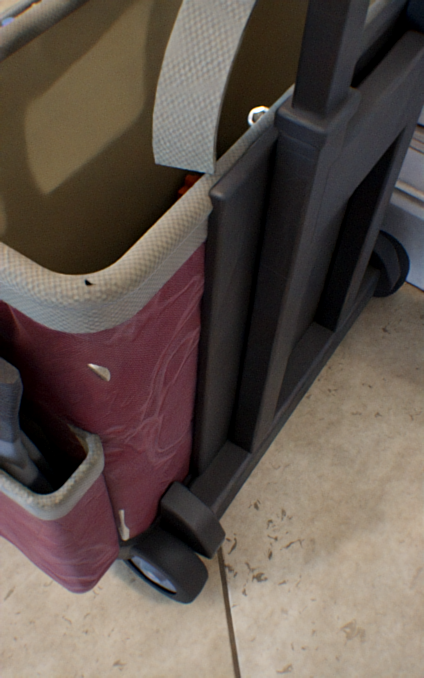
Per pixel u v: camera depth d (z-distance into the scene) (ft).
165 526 1.905
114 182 2.041
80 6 1.406
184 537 1.873
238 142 1.156
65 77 1.595
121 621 1.976
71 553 1.477
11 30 1.294
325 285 2.117
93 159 1.889
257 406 1.763
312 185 1.148
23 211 1.736
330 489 2.226
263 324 1.496
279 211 1.226
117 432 1.326
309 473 2.254
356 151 1.277
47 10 1.341
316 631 1.986
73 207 1.921
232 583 2.049
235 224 1.166
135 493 1.606
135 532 1.817
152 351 1.234
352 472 2.263
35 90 1.524
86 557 1.558
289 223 1.233
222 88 1.015
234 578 2.057
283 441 2.312
